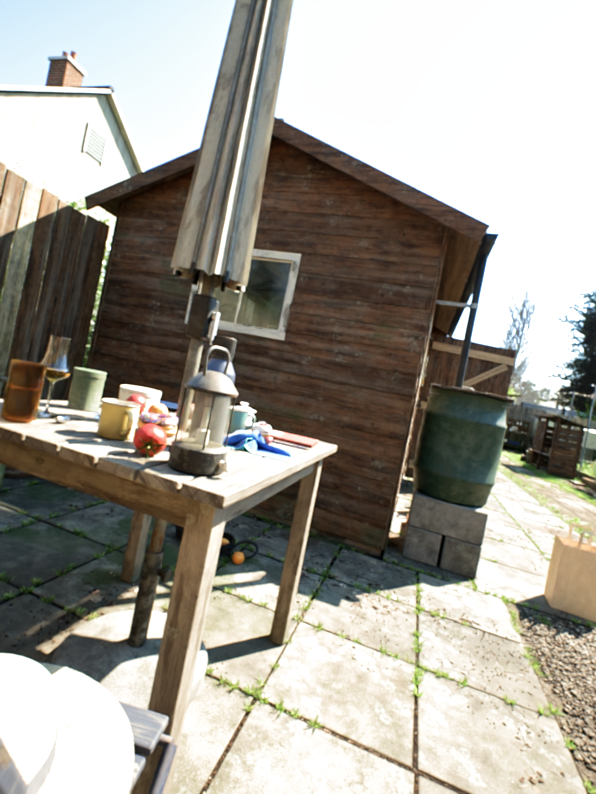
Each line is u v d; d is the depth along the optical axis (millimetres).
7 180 2436
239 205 1136
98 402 1183
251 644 1416
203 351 2928
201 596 714
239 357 2843
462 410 2463
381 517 2503
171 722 702
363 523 2535
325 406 2647
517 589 2381
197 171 1142
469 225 2312
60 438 794
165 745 525
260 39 1116
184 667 704
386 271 2582
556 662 1692
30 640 1229
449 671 1490
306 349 2704
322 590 1884
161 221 3102
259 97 1148
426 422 2638
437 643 1655
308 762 1016
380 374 2557
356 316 2620
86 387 1146
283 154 2840
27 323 2727
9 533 1834
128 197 3215
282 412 2727
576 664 1715
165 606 1518
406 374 2512
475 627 1850
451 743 1166
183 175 3067
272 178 2852
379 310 2581
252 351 2819
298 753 1035
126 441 884
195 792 890
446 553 2447
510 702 1389
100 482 793
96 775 447
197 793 890
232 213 1130
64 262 2901
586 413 17470
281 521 2699
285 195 2817
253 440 1080
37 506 2173
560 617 2139
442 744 1156
